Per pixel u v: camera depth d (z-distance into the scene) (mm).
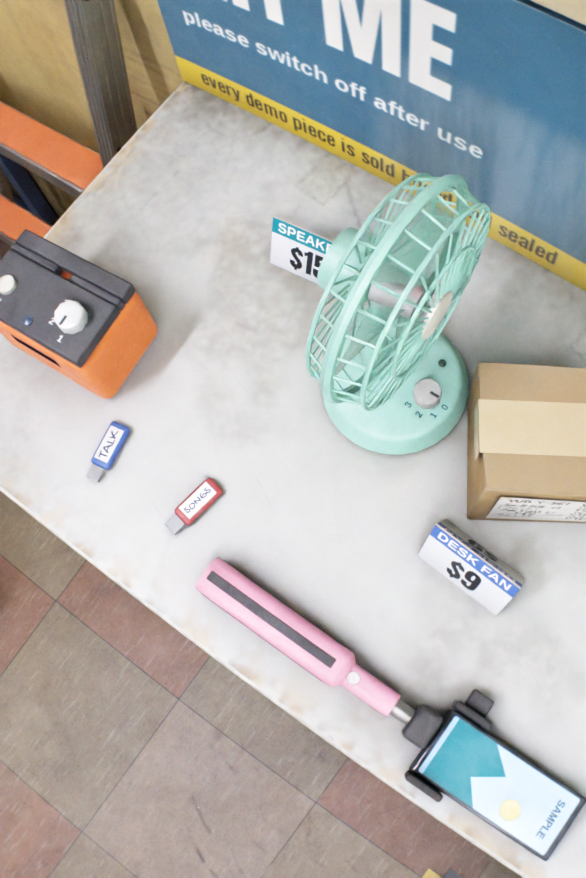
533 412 565
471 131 588
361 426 636
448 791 554
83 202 756
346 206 723
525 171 588
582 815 553
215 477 660
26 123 983
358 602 618
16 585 1540
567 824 538
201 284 714
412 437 631
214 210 736
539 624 598
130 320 640
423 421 632
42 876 1370
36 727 1454
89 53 736
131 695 1455
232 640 619
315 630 589
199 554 642
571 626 595
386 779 577
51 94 1072
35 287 628
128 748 1427
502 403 569
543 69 486
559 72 479
